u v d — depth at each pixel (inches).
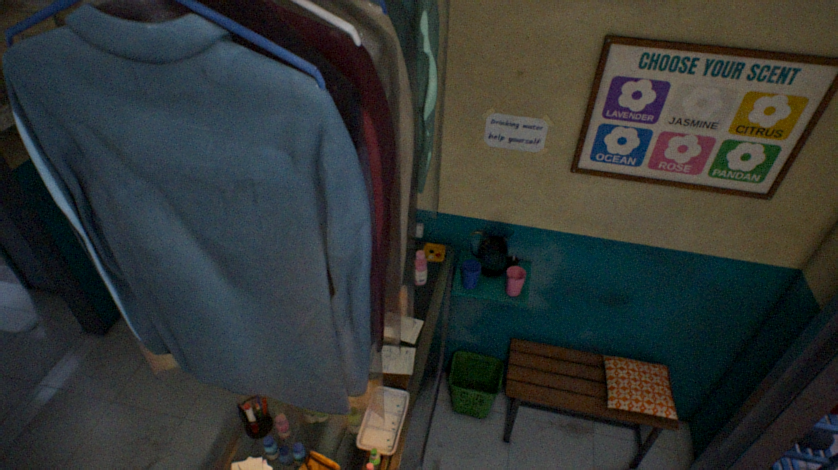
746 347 84.76
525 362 91.64
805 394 68.67
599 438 99.03
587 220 76.03
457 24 61.78
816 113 58.76
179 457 94.25
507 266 81.25
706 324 84.15
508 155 71.87
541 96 65.28
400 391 62.79
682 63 58.74
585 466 94.84
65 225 99.39
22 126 26.70
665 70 59.64
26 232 94.90
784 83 57.74
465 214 80.38
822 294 67.76
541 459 95.63
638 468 94.81
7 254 116.98
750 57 56.52
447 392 105.75
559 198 74.62
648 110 63.10
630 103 63.03
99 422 98.99
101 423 98.84
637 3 56.08
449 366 107.64
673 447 98.04
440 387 106.59
